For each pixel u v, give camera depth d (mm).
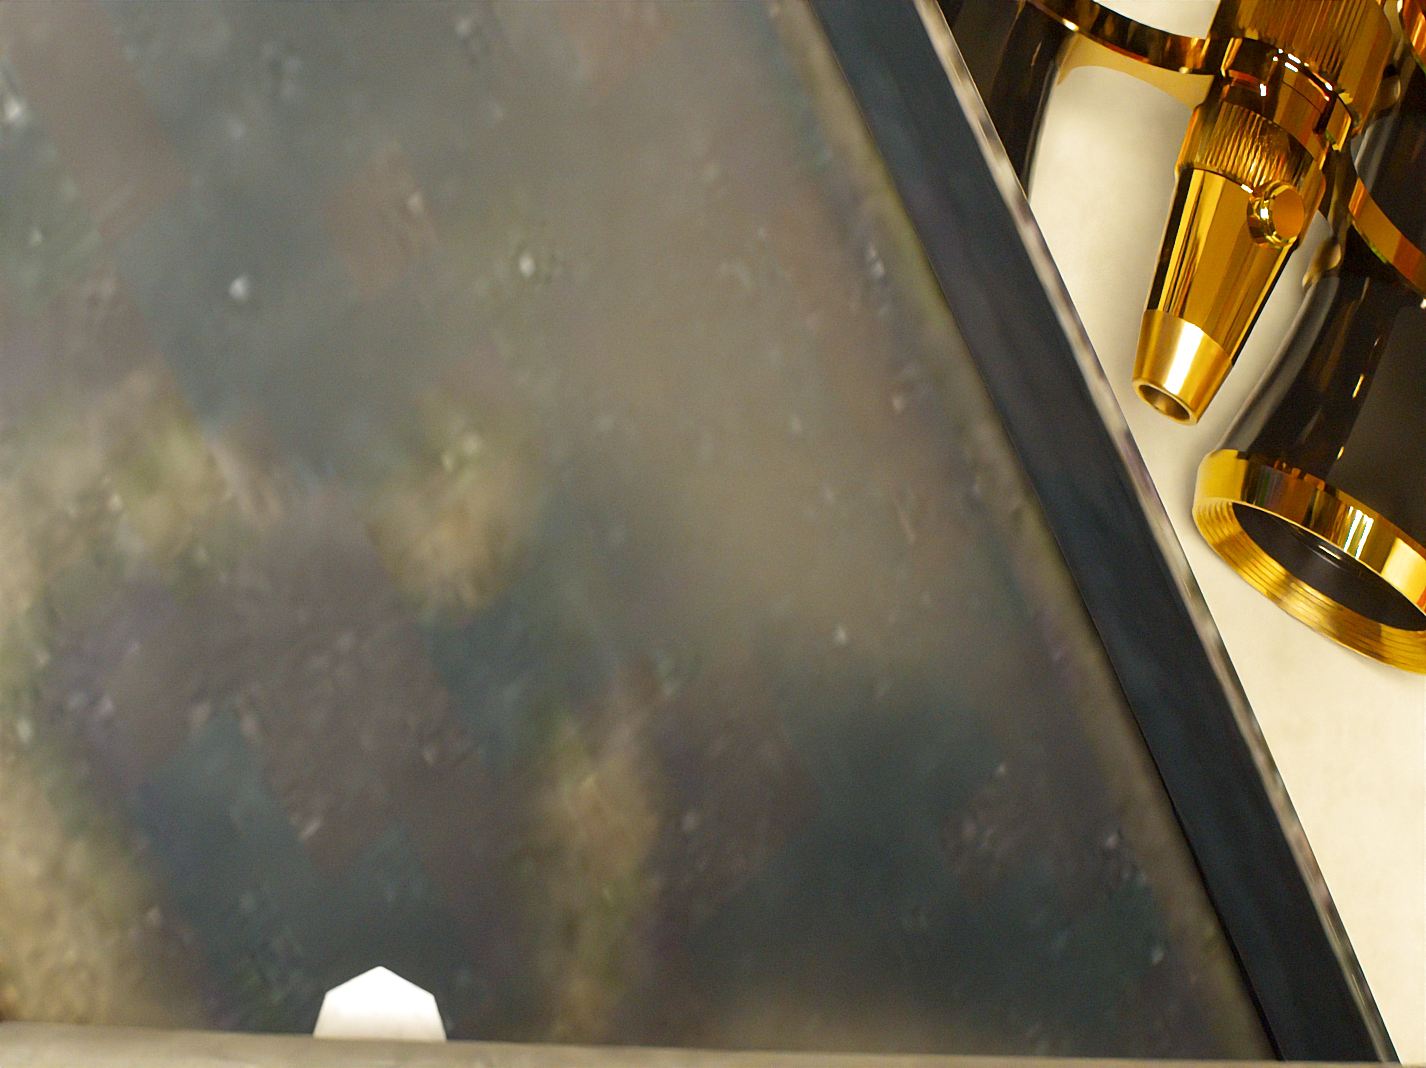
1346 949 119
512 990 127
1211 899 134
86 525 119
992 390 124
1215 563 302
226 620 121
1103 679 131
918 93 116
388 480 122
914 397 127
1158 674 123
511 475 123
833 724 128
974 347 123
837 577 127
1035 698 130
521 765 125
